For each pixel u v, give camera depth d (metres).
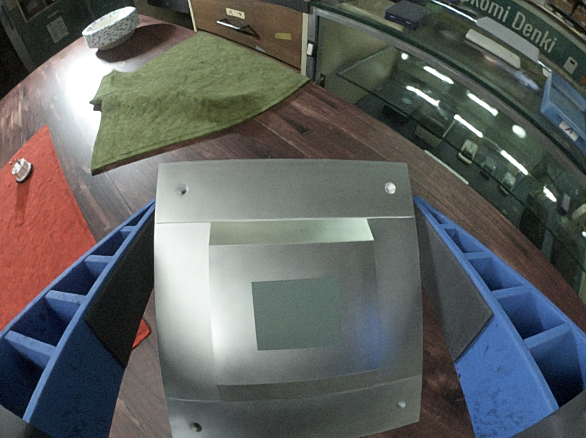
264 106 0.409
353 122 0.400
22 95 0.526
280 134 0.386
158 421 0.215
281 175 0.086
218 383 0.068
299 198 0.085
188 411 0.068
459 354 0.058
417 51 0.394
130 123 0.401
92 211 0.328
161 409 0.221
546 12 1.276
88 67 0.534
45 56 1.391
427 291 0.080
